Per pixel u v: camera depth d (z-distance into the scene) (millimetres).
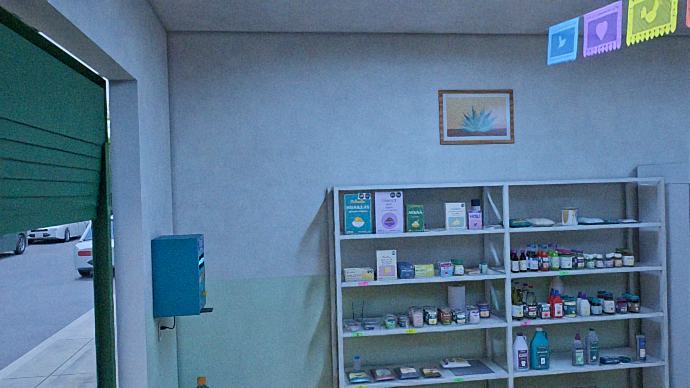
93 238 2918
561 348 4394
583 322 4418
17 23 1952
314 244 4122
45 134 2166
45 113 2150
